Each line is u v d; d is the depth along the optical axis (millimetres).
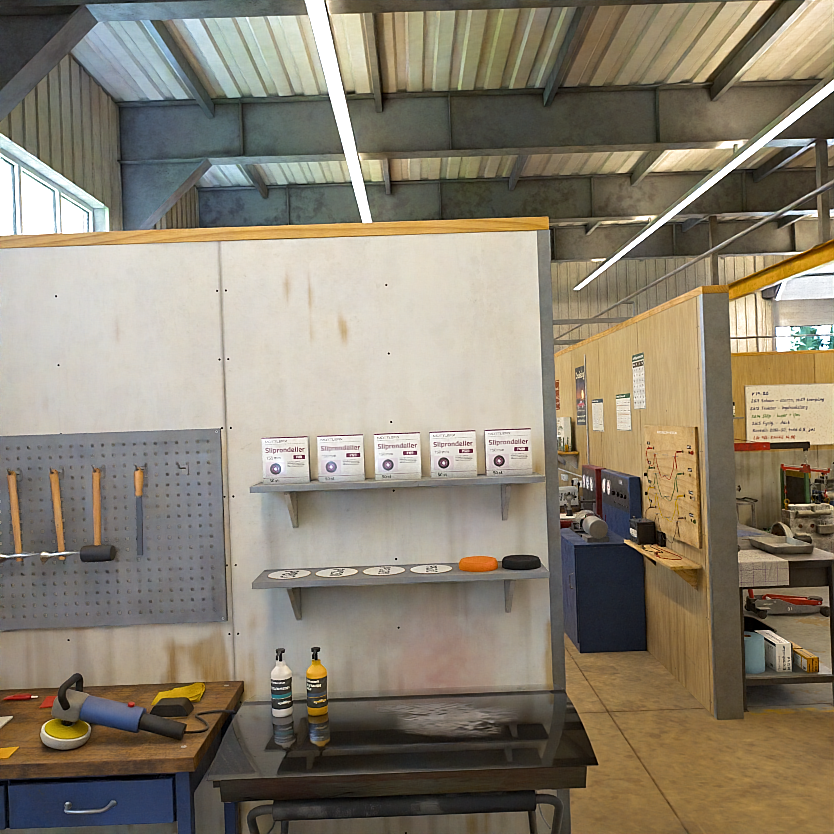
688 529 4699
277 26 6047
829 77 5680
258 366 2732
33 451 2710
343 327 2734
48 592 2711
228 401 2731
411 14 5890
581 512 7251
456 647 2738
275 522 2733
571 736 2132
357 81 7021
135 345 2728
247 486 2732
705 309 4395
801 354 9923
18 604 2710
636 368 5740
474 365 2738
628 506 5737
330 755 2083
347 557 2735
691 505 4633
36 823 2145
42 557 2632
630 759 3941
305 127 7370
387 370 2735
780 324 15177
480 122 7383
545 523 2740
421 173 9805
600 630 5708
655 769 3822
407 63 6726
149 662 2730
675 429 4868
